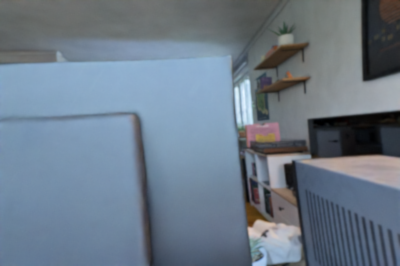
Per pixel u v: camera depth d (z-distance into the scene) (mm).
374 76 1463
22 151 246
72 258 250
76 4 2403
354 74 1647
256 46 3465
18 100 276
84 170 249
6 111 276
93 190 249
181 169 284
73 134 247
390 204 275
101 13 2580
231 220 288
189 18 2777
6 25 2794
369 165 395
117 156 250
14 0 2322
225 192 287
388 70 1373
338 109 1825
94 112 279
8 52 3554
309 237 464
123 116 250
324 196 395
